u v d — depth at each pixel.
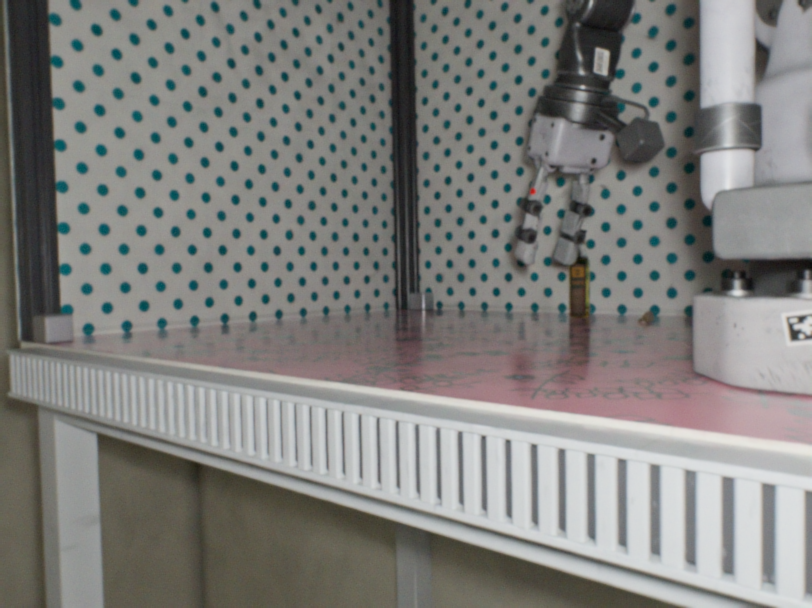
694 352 0.405
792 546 0.221
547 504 0.278
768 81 0.366
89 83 0.756
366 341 0.632
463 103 1.064
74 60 0.744
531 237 0.616
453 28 1.071
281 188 0.957
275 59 0.946
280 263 0.957
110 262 0.776
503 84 1.016
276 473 0.457
